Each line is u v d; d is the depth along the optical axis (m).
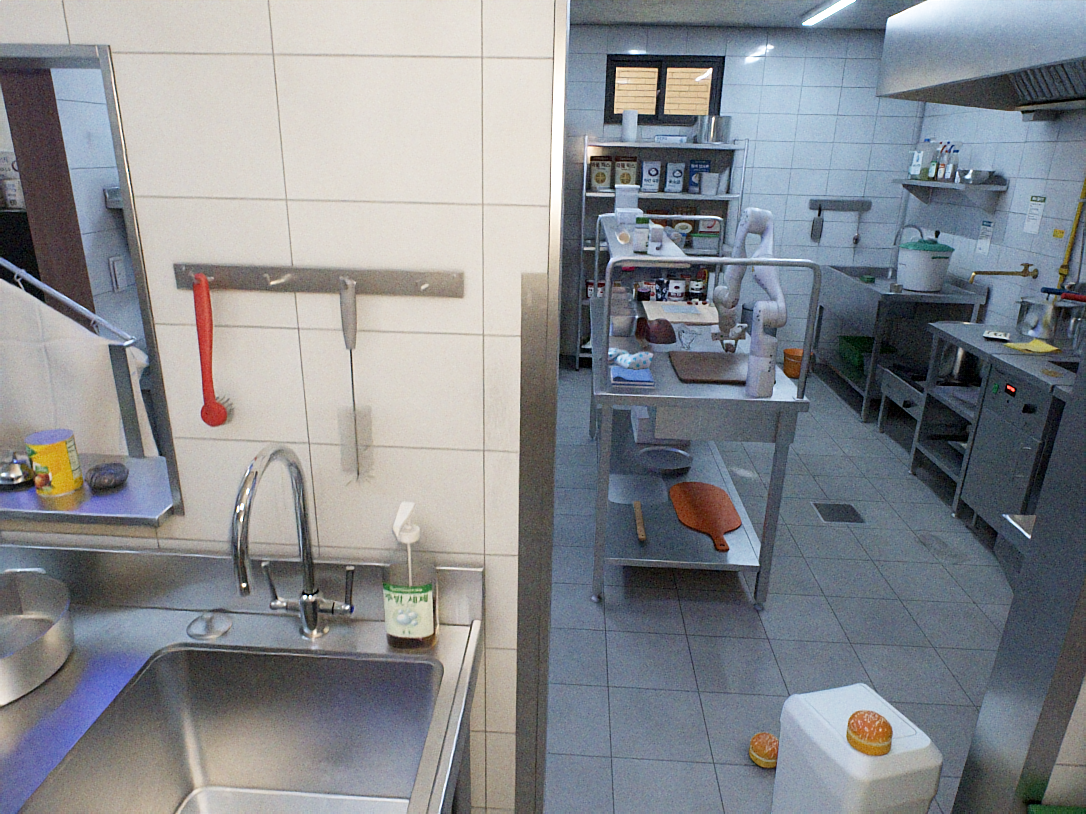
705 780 2.046
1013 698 1.403
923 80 3.511
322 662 1.246
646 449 3.762
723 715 2.287
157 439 2.770
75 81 2.242
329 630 1.287
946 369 4.169
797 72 5.464
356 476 1.180
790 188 5.746
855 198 5.743
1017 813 1.406
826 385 5.644
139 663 1.195
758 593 2.799
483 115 1.035
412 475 1.235
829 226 5.826
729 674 2.469
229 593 1.317
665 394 2.538
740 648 2.601
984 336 3.581
